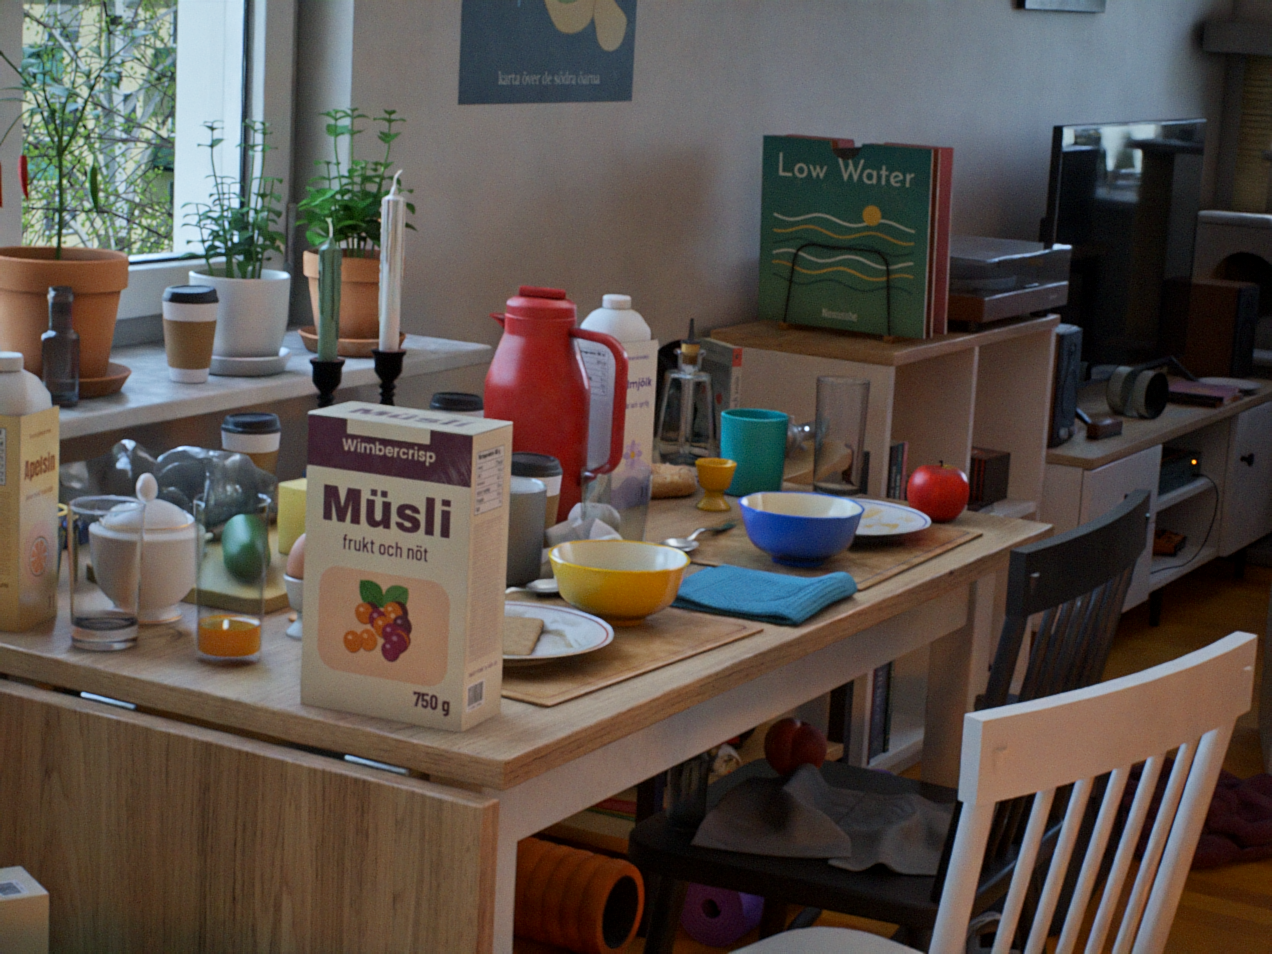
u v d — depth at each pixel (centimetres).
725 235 442.4
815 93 465.6
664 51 415.0
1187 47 648.8
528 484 258.9
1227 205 685.7
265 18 335.4
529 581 255.0
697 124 428.1
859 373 422.0
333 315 286.0
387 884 201.1
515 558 253.5
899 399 460.2
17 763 219.4
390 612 204.8
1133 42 612.6
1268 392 604.5
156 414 282.6
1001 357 489.2
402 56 351.6
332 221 322.7
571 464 283.7
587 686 218.0
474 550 202.1
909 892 259.0
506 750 199.9
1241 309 611.7
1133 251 566.9
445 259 367.7
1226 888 402.3
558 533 256.7
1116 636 561.8
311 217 326.9
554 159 389.9
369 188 349.1
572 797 219.9
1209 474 589.6
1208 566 639.3
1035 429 487.7
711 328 442.6
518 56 377.1
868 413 422.1
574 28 389.7
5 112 296.1
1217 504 573.8
